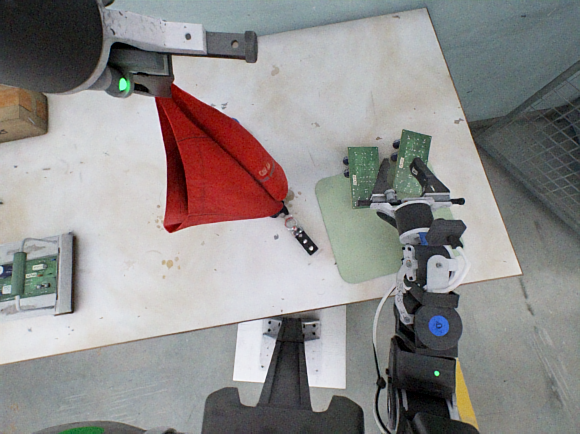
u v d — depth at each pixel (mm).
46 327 559
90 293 572
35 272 550
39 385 1270
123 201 618
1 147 660
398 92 661
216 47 121
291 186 614
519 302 1286
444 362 340
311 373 809
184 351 1283
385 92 662
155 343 1295
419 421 278
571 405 1185
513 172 1385
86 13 98
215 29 676
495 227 577
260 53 700
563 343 1241
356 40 700
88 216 612
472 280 554
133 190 624
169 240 593
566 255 1329
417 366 348
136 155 644
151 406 1234
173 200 350
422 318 340
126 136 657
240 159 363
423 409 349
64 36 91
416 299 378
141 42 111
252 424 200
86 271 584
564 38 927
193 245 589
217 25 667
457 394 1206
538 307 1279
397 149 626
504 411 1186
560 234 1354
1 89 615
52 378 1275
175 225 469
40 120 654
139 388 1253
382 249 571
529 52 965
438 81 664
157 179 628
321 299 555
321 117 652
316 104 661
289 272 569
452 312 340
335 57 690
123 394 1249
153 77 140
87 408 1241
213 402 230
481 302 1291
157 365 1273
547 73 1111
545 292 1293
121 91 135
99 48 107
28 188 633
